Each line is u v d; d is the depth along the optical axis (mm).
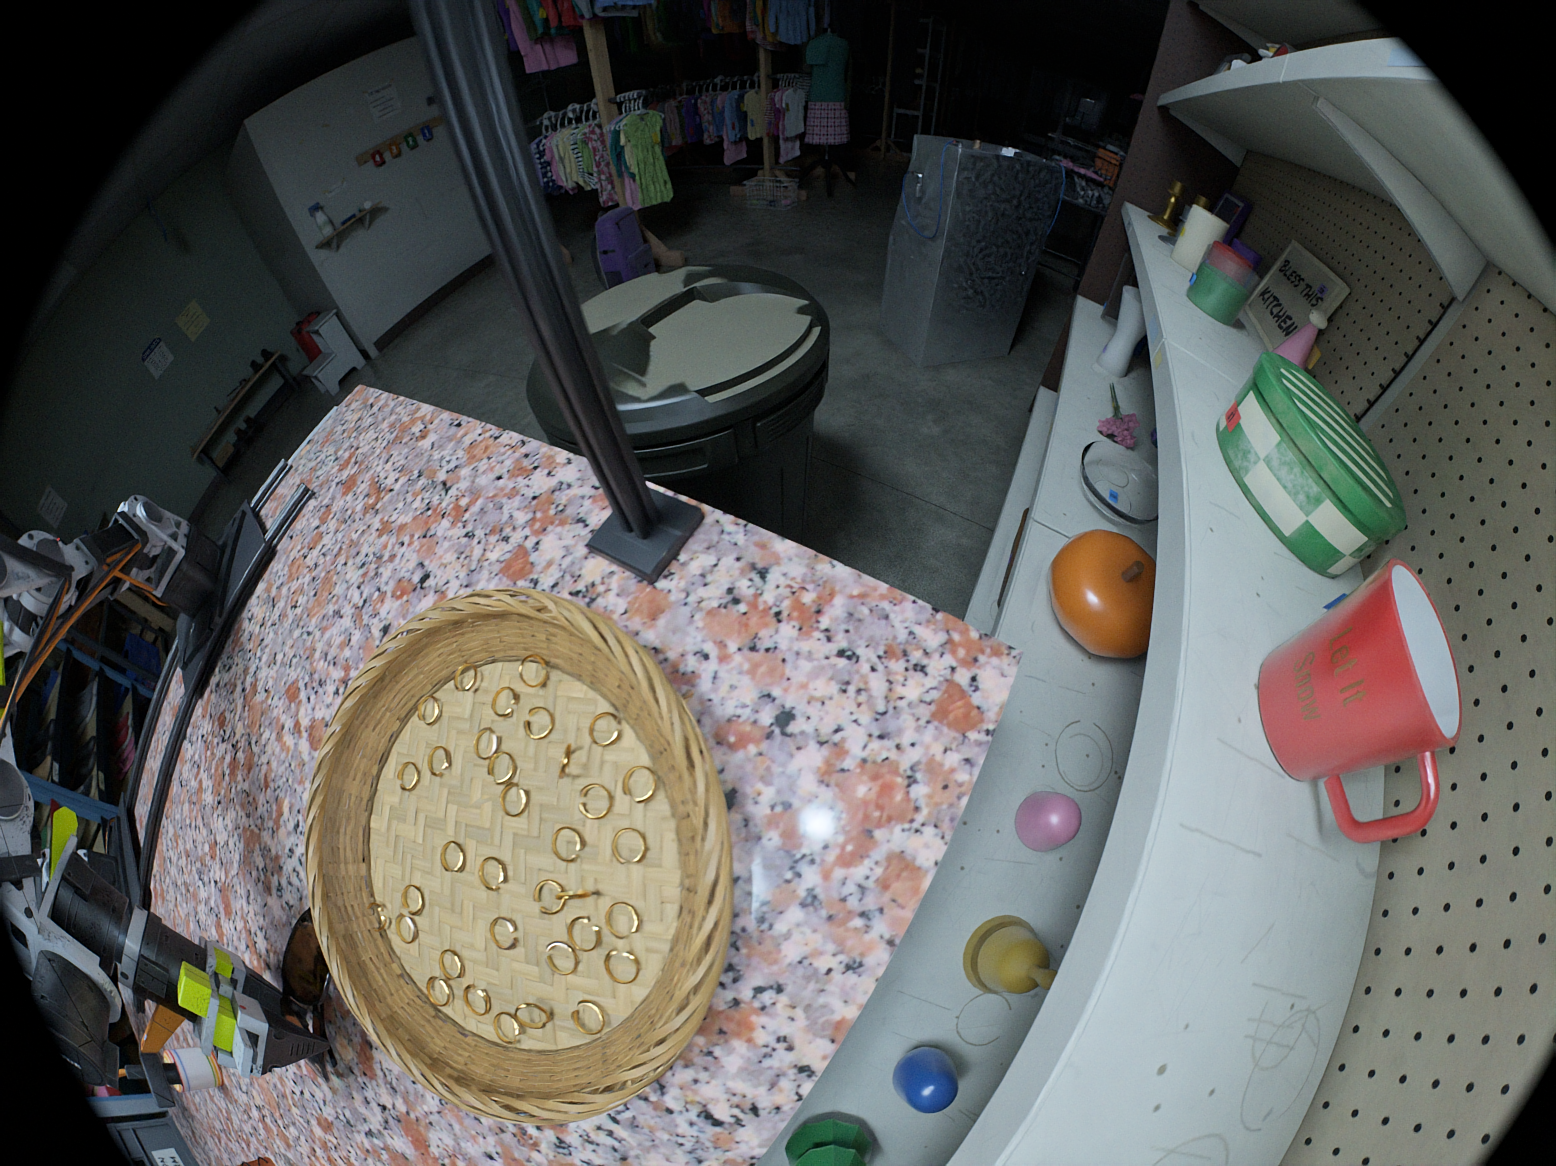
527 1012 187
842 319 1666
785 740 255
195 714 241
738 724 258
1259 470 216
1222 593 204
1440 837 88
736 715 260
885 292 1464
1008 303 1344
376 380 1775
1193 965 133
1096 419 744
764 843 233
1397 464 172
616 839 229
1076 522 640
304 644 277
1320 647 135
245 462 1706
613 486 244
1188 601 200
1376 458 173
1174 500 244
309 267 1136
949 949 427
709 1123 169
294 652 274
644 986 200
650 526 295
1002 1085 142
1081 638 507
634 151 1262
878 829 236
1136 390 802
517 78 1710
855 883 225
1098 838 467
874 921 217
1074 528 635
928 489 1290
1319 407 183
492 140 70
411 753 244
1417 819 76
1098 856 458
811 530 1230
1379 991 84
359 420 404
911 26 1708
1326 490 171
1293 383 189
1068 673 546
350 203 1047
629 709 247
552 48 747
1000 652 274
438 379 1663
